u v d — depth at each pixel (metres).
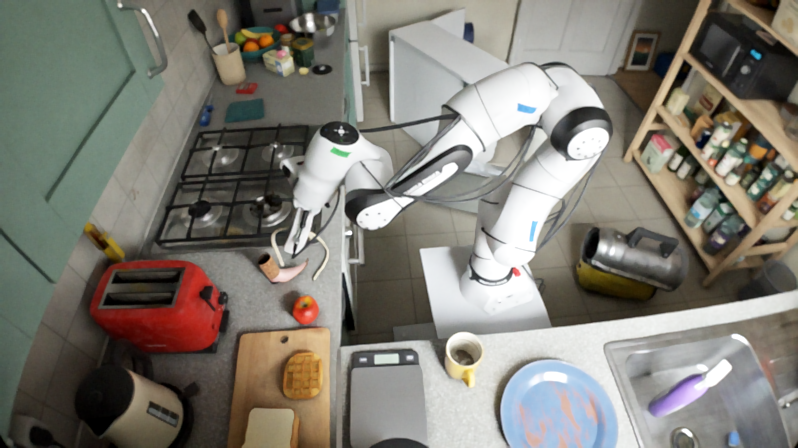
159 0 1.273
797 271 1.836
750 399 0.906
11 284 0.353
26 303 0.372
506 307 1.153
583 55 3.454
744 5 1.682
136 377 0.695
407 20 3.268
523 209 0.845
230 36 1.913
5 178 0.353
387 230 2.349
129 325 0.792
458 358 0.922
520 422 0.823
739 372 0.953
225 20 1.635
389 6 3.166
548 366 0.894
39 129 0.414
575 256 2.232
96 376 0.663
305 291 1.047
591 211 2.464
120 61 0.582
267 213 1.213
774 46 1.660
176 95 1.409
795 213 1.757
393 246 2.270
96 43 0.520
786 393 0.835
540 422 0.823
